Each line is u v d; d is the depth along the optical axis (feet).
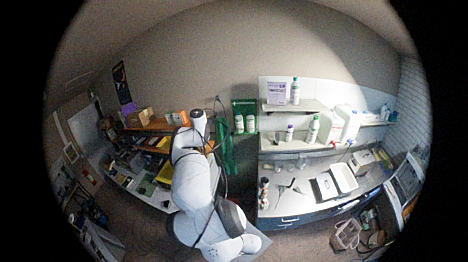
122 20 0.985
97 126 5.027
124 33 1.561
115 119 4.349
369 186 1.762
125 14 0.867
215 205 0.685
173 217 0.652
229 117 3.388
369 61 1.636
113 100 3.680
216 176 4.051
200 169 0.888
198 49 2.490
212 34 2.266
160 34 2.247
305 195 2.530
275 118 3.206
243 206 4.818
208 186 0.836
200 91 3.083
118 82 3.141
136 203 4.480
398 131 1.597
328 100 2.665
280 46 2.238
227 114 3.347
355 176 2.170
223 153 3.943
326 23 1.602
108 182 5.185
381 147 2.768
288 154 3.751
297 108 2.240
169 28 2.165
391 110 1.973
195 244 0.519
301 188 2.764
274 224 2.767
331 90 2.504
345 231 2.040
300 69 2.433
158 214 4.242
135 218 3.541
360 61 1.787
